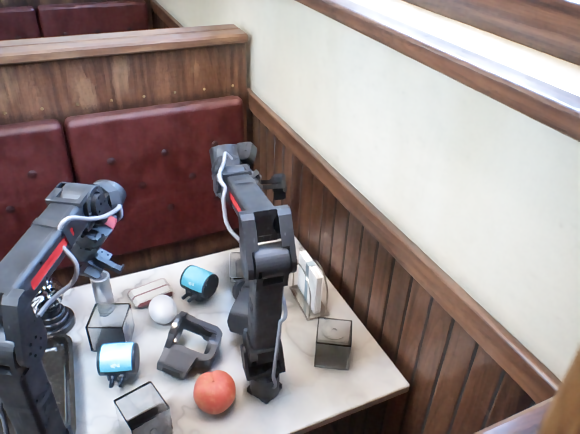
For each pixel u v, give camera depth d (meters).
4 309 0.665
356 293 1.323
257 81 1.657
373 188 1.149
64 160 1.504
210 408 1.017
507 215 0.805
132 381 1.113
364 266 1.254
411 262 1.033
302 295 1.348
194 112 1.596
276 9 1.416
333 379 1.137
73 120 1.469
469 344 0.949
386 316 1.206
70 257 0.792
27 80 1.409
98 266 1.006
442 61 0.799
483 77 0.731
